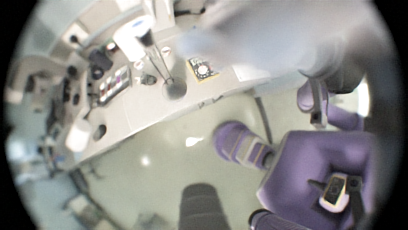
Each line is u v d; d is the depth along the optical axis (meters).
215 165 1.121
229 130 0.980
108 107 0.204
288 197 0.138
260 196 0.246
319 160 0.115
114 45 0.171
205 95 0.263
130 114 0.223
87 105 0.152
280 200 0.154
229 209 1.121
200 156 1.096
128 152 0.926
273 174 0.262
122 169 0.875
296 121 1.487
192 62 0.229
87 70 0.142
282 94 1.409
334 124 0.099
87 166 0.648
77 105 0.126
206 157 1.107
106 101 0.199
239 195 1.163
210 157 1.116
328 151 0.092
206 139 1.119
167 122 1.053
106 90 0.200
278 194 0.177
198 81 0.245
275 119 1.332
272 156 0.433
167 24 0.221
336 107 0.089
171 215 0.937
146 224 0.616
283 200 0.145
